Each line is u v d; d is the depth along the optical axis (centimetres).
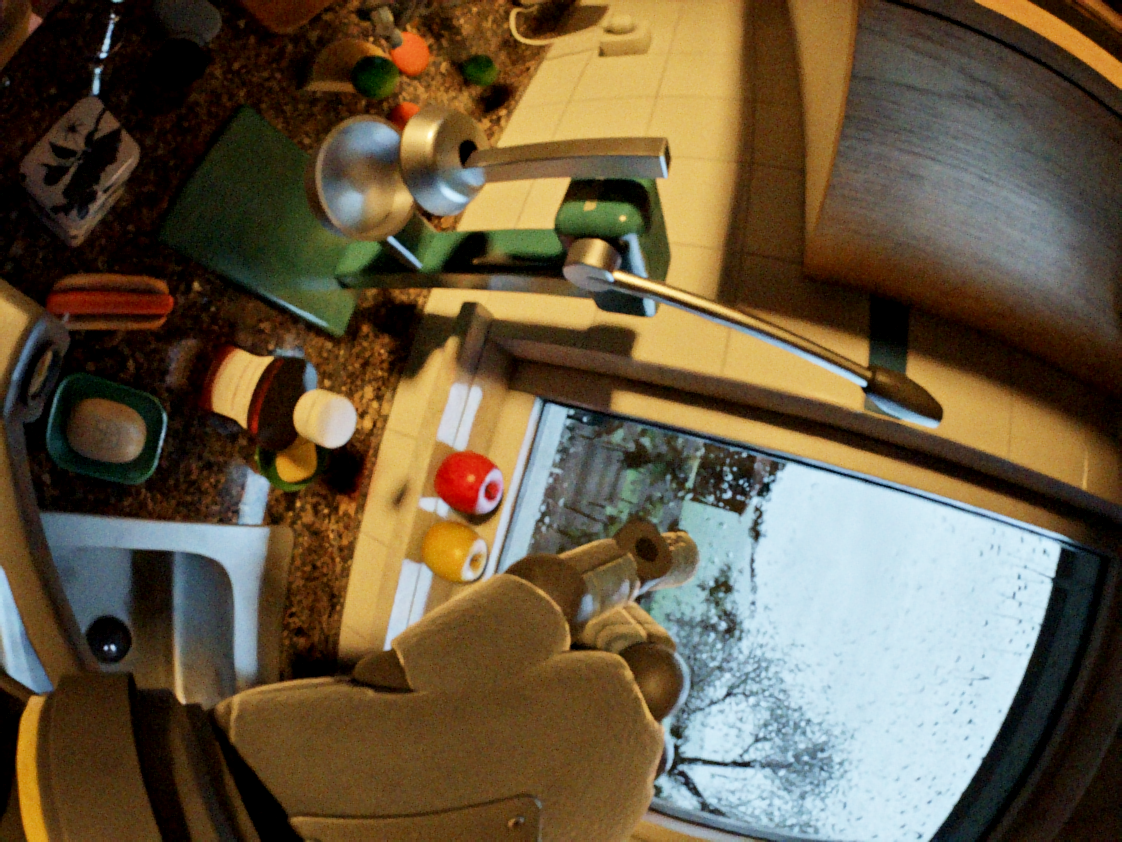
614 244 21.4
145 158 18.2
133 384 25.0
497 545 55.5
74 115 7.2
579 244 21.7
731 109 41.0
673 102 44.5
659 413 48.4
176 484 31.2
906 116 12.7
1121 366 11.8
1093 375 16.5
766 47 39.7
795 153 37.0
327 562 52.2
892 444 37.1
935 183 15.8
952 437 27.5
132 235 20.4
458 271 33.1
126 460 23.8
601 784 5.5
